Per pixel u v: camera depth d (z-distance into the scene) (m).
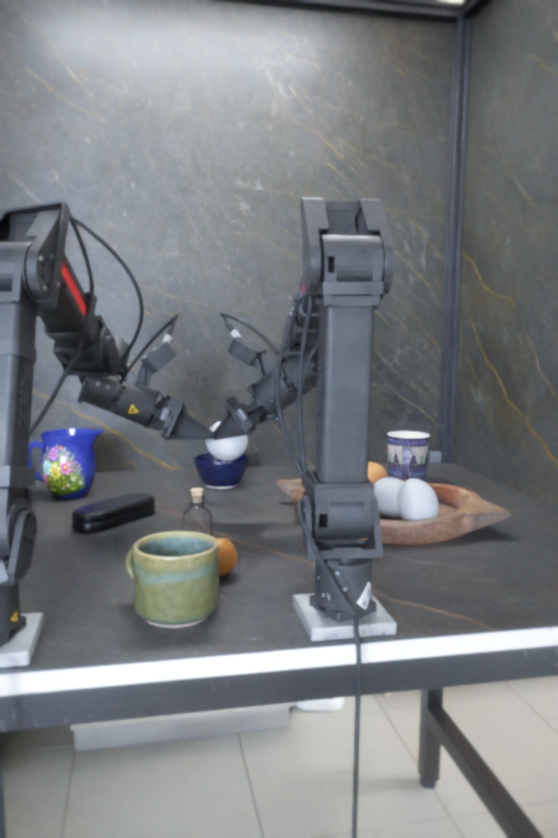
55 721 0.636
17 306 0.665
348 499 0.698
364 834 1.522
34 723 0.632
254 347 0.997
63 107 1.349
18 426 0.665
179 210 1.418
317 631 0.676
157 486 1.334
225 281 1.457
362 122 1.465
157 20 1.359
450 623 0.722
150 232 1.414
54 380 1.418
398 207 1.506
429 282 1.544
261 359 1.005
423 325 1.556
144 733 1.840
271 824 1.551
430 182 1.512
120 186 1.390
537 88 1.217
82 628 0.705
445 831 1.532
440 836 1.517
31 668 0.622
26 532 0.656
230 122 1.413
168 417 0.943
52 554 0.933
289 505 1.198
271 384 0.982
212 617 0.734
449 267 1.519
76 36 1.336
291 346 0.932
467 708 2.029
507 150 1.322
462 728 1.928
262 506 1.190
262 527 1.065
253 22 1.395
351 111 1.457
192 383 1.474
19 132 1.340
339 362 0.676
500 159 1.348
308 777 1.714
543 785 1.689
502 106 1.337
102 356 0.919
